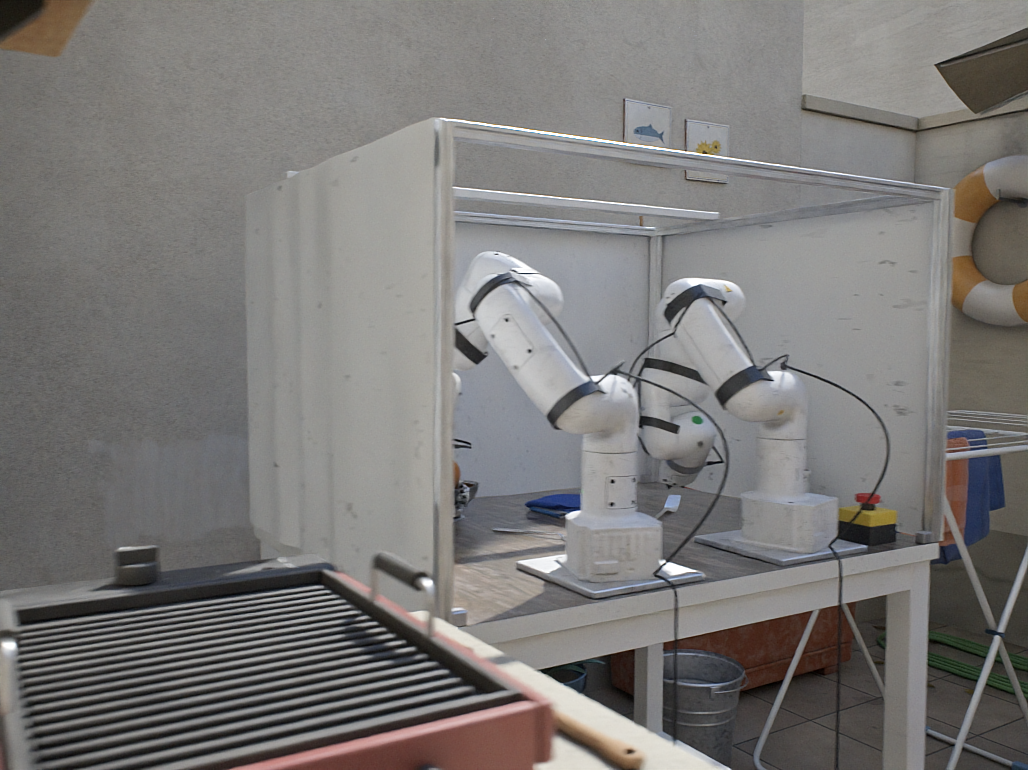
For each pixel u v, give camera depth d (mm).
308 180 1443
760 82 3376
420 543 1132
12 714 513
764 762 2582
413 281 1134
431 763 505
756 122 3374
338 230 1331
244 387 2408
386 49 2581
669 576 1340
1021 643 3565
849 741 2720
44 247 2145
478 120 2749
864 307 1759
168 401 2308
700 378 1668
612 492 1345
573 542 1346
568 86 2918
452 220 1106
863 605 3832
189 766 453
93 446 2220
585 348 2155
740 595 1382
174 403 2316
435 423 1120
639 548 1316
